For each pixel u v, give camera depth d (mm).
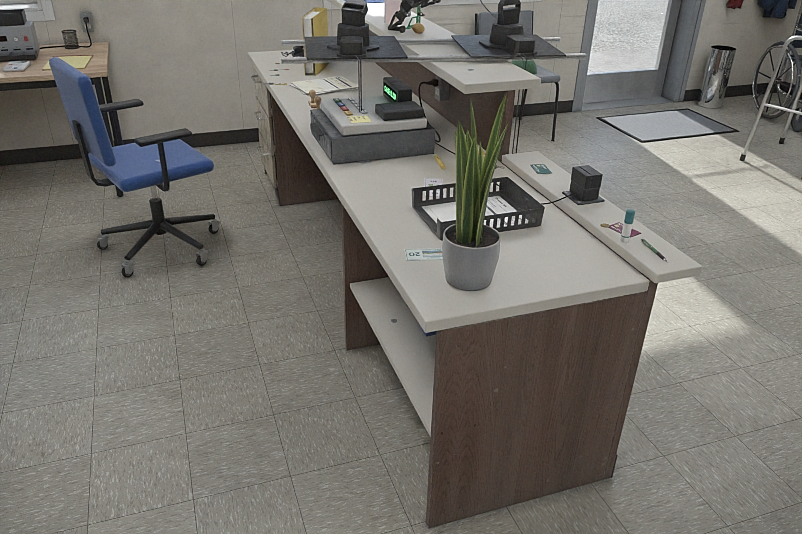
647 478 2251
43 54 3955
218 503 2128
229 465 2263
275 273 3333
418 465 2280
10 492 2148
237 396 2557
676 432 2440
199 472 2235
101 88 3734
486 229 1824
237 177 4344
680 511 2138
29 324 2926
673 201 4162
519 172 2463
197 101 4642
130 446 2328
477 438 1937
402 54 2632
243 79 4672
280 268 3375
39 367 2680
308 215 3893
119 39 4303
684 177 4495
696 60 5837
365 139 2523
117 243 3562
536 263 1925
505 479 2069
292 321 2985
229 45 4536
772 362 2803
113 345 2811
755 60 6046
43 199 4004
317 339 2875
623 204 4109
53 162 4497
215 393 2569
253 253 3500
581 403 2014
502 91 2493
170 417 2453
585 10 5268
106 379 2626
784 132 5051
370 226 2103
